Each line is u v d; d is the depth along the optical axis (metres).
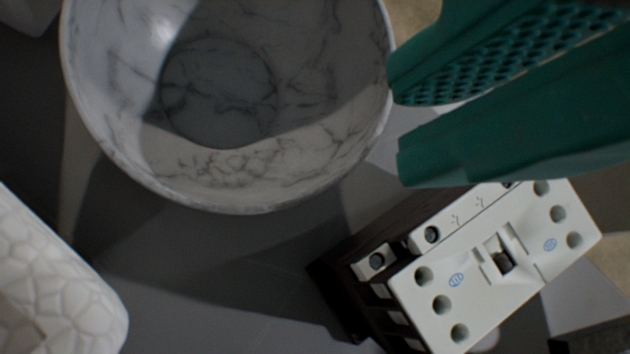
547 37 0.099
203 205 0.223
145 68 0.277
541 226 0.230
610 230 0.751
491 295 0.219
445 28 0.108
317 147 0.278
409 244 0.220
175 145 0.275
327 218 0.304
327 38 0.287
